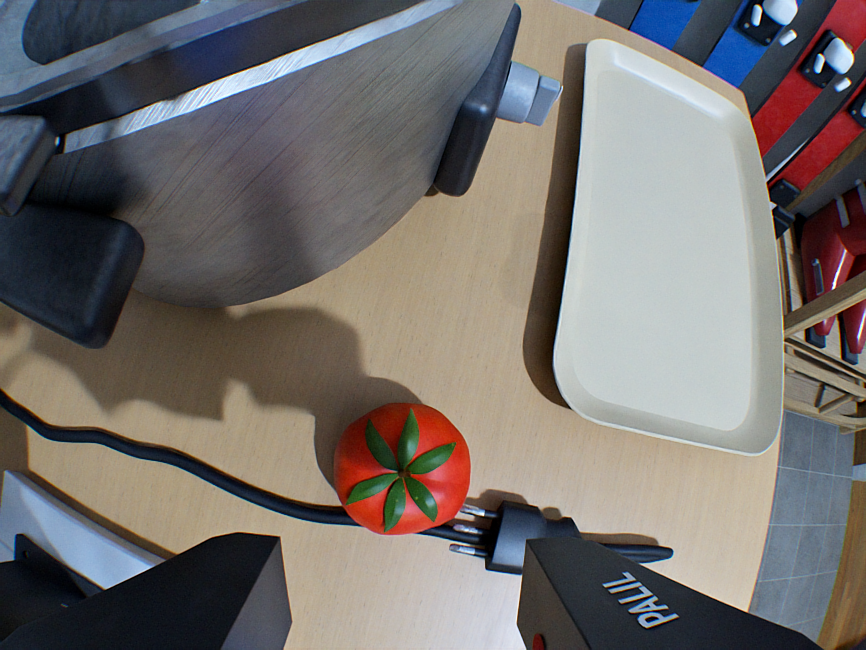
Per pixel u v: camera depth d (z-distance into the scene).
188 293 0.175
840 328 0.804
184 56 0.070
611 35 0.353
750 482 0.238
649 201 0.287
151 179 0.095
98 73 0.062
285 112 0.098
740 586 0.215
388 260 0.249
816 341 0.756
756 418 0.245
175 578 0.065
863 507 1.211
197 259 0.145
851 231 0.650
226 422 0.210
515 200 0.273
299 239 0.163
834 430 1.295
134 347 0.212
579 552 0.087
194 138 0.089
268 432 0.212
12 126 0.058
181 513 0.191
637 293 0.262
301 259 0.180
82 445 0.190
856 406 1.233
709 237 0.287
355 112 0.115
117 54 0.061
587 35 0.346
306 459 0.211
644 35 0.567
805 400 1.193
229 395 0.214
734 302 0.274
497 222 0.266
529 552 0.092
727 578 0.216
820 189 0.769
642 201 0.286
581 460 0.230
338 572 0.196
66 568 0.148
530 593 0.087
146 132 0.080
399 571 0.200
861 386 0.981
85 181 0.086
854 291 0.571
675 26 0.530
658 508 0.226
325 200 0.149
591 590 0.071
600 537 0.218
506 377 0.238
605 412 0.230
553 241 0.267
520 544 0.195
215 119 0.087
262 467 0.206
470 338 0.242
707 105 0.332
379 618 0.190
